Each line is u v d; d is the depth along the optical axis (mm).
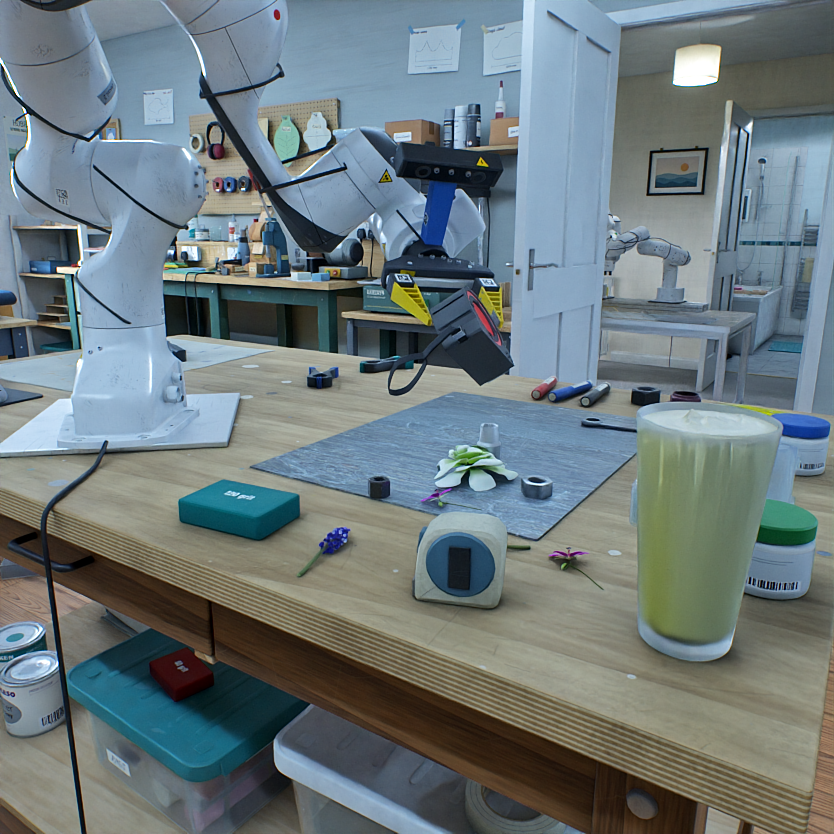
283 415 1095
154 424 939
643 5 2950
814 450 824
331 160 871
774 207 7890
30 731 1266
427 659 489
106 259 933
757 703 431
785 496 770
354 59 3769
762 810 380
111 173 906
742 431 439
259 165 835
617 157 6009
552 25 2476
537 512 717
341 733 923
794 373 5872
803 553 542
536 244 2619
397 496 758
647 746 410
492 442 868
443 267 833
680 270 5917
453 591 534
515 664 468
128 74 4758
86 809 1111
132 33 4642
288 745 900
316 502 745
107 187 910
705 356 5099
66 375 1381
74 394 917
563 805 527
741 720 416
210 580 608
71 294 4559
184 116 4550
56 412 1071
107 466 855
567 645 490
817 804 1443
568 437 979
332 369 1362
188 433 964
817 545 649
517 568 602
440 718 577
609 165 3126
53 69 780
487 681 464
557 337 2925
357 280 3519
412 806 806
